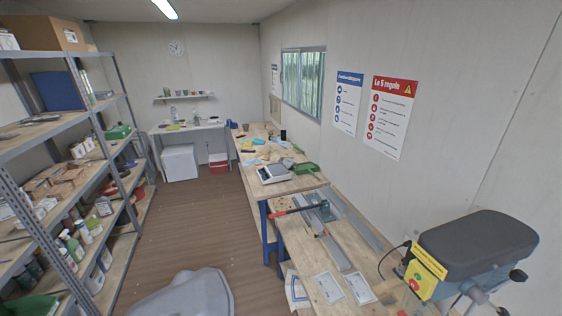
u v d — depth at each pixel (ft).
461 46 2.554
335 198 5.208
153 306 4.893
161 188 11.186
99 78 9.570
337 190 5.795
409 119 3.376
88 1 5.988
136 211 8.678
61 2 6.030
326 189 5.586
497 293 2.575
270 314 5.700
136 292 6.302
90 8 6.864
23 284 4.463
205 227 8.607
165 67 10.852
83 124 7.900
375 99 4.011
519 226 2.087
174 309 4.778
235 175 12.223
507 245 1.890
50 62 6.712
